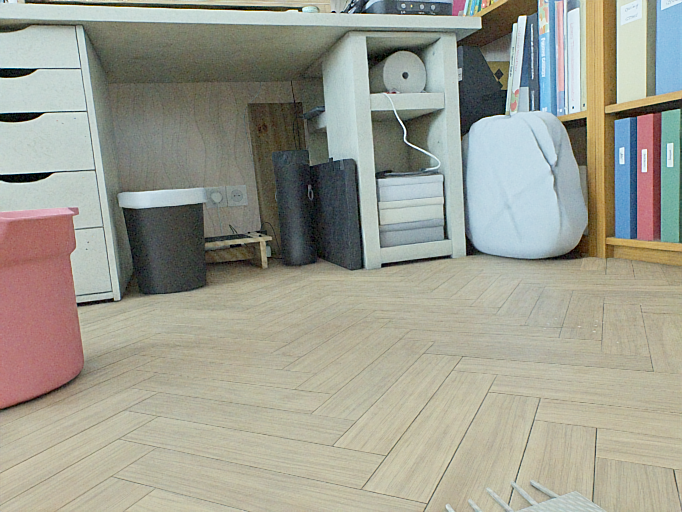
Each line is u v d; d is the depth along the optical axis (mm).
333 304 1182
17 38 1280
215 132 2151
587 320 912
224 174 2179
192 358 870
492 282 1287
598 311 963
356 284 1395
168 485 493
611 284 1170
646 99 1316
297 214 1792
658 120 1316
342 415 612
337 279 1490
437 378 702
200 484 490
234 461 527
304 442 555
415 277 1430
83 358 844
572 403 598
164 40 1502
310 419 608
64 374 775
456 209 1698
